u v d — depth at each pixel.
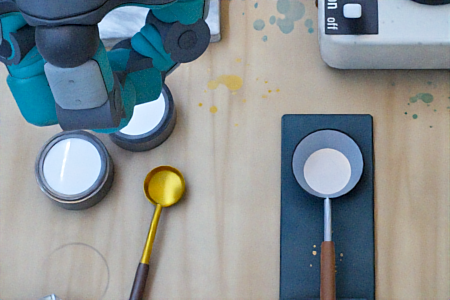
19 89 0.502
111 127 0.441
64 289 0.689
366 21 0.673
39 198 0.708
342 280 0.671
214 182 0.703
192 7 0.467
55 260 0.695
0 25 0.483
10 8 0.423
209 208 0.698
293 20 0.733
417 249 0.680
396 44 0.672
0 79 0.736
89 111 0.434
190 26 0.472
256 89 0.720
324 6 0.679
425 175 0.694
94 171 0.693
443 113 0.705
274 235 0.689
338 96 0.714
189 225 0.695
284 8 0.736
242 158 0.706
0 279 0.694
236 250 0.688
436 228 0.683
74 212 0.704
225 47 0.731
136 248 0.693
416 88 0.712
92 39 0.408
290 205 0.688
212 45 0.732
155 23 0.478
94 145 0.697
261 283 0.681
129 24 0.723
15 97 0.508
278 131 0.710
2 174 0.715
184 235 0.694
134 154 0.713
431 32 0.669
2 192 0.711
